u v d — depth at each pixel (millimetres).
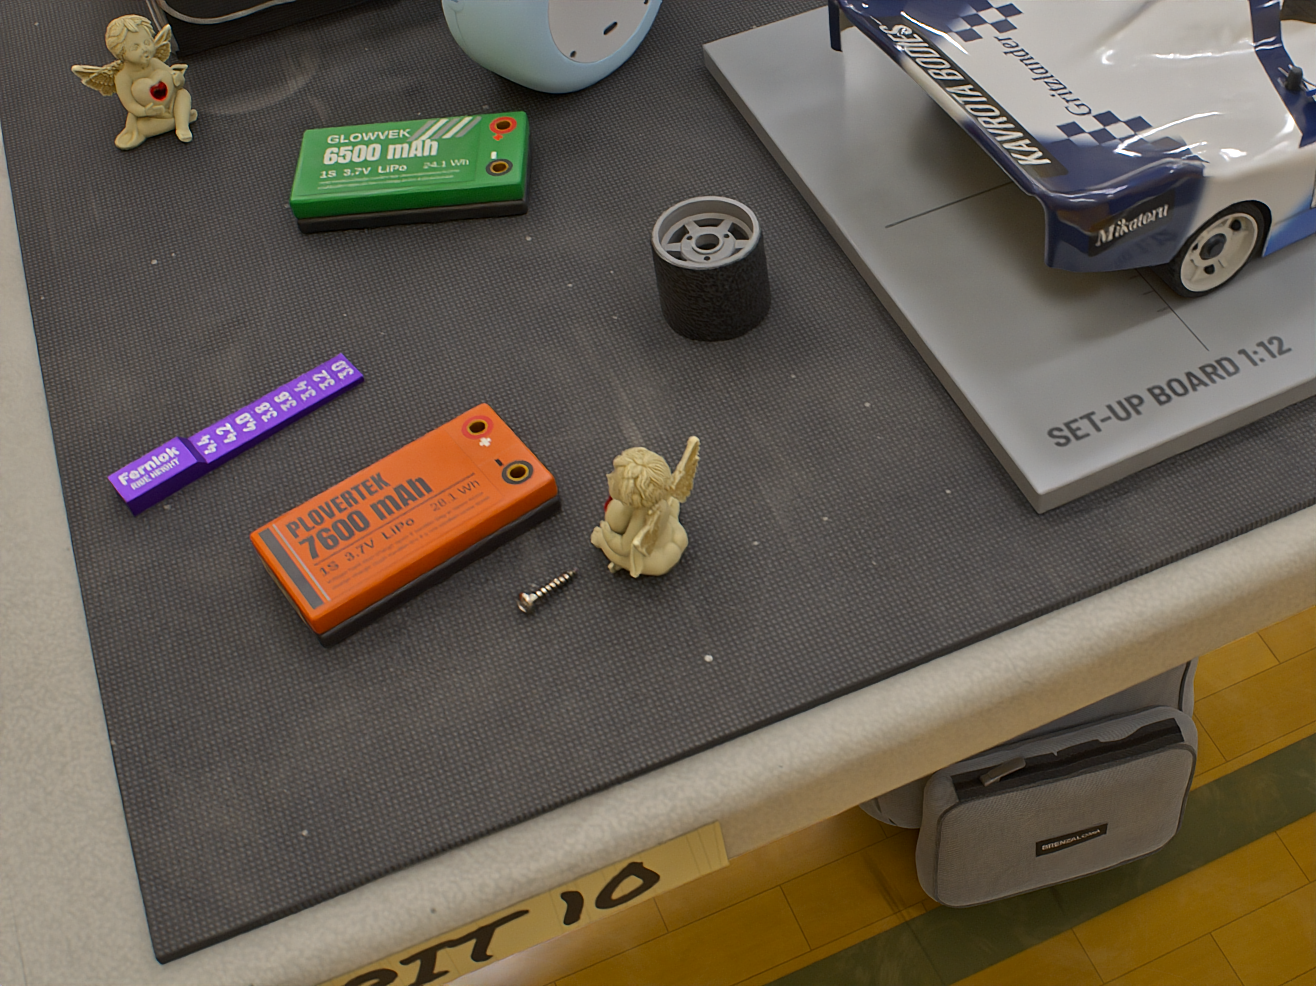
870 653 559
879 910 1293
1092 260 594
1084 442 602
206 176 716
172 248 687
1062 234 586
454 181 684
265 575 580
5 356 654
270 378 640
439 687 551
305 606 549
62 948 494
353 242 689
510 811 520
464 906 509
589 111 742
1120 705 1222
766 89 731
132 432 623
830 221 682
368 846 513
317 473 609
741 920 1288
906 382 637
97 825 522
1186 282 639
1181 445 610
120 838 519
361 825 518
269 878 506
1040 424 607
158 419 627
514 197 690
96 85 715
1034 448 600
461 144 699
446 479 583
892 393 633
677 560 575
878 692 554
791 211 698
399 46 774
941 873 1208
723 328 646
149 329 657
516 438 596
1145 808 1208
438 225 695
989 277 656
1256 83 648
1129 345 632
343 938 499
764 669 555
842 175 695
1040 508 593
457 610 570
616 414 627
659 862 537
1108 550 586
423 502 577
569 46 720
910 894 1301
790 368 642
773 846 1328
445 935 510
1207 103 639
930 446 617
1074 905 1294
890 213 680
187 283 674
